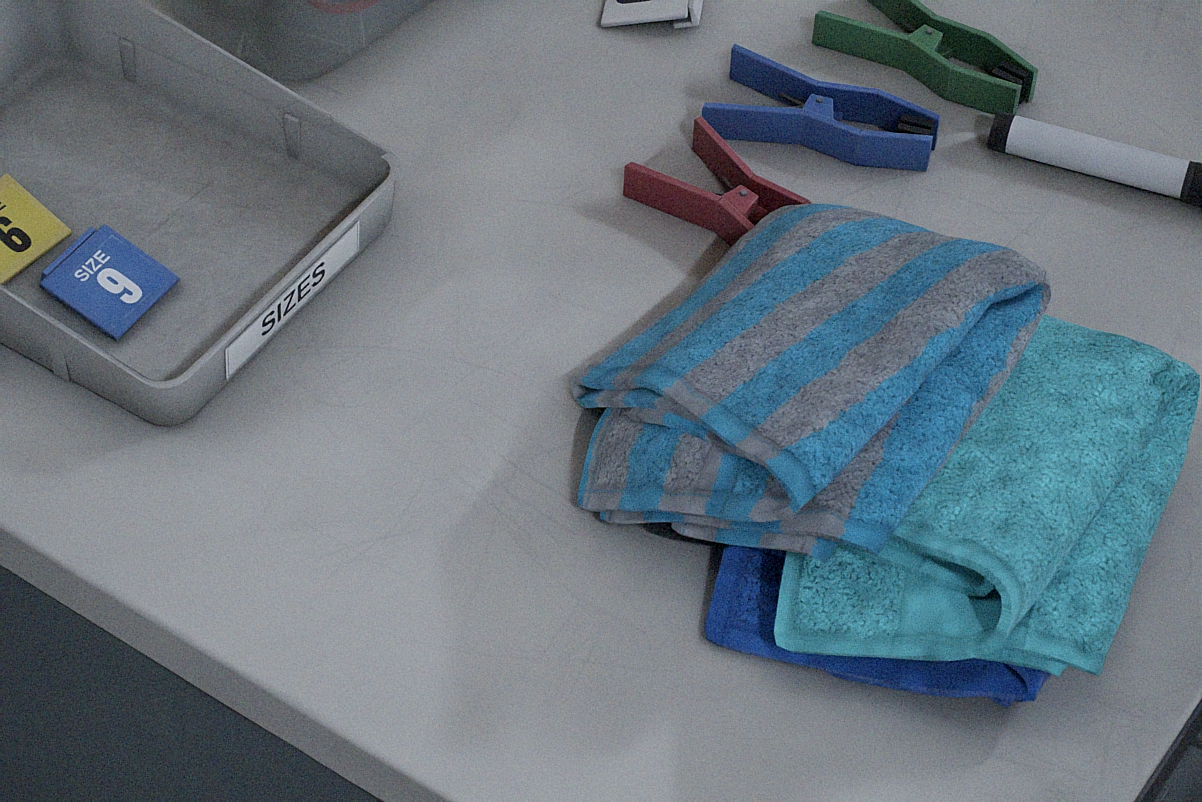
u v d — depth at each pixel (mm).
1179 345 1069
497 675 947
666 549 989
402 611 965
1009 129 1135
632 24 1200
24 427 1022
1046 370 968
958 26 1177
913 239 992
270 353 1053
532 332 1065
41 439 1018
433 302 1075
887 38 1174
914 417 929
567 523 996
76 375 1029
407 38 1189
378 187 1077
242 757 998
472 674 947
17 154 1126
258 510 997
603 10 1203
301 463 1013
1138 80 1184
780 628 938
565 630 961
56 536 985
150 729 1032
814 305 973
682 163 1136
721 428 939
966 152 1147
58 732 1089
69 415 1027
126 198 1109
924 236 994
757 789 916
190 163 1125
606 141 1145
